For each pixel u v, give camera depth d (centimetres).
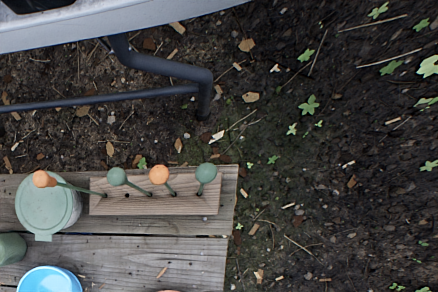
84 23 30.4
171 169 54.9
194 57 90.4
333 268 87.4
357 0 80.4
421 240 82.0
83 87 101.0
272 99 86.2
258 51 85.8
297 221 88.2
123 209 53.6
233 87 88.5
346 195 84.5
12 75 108.1
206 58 89.5
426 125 79.5
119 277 60.7
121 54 55.2
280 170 87.9
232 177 52.2
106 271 61.3
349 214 84.8
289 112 85.5
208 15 88.2
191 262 56.1
